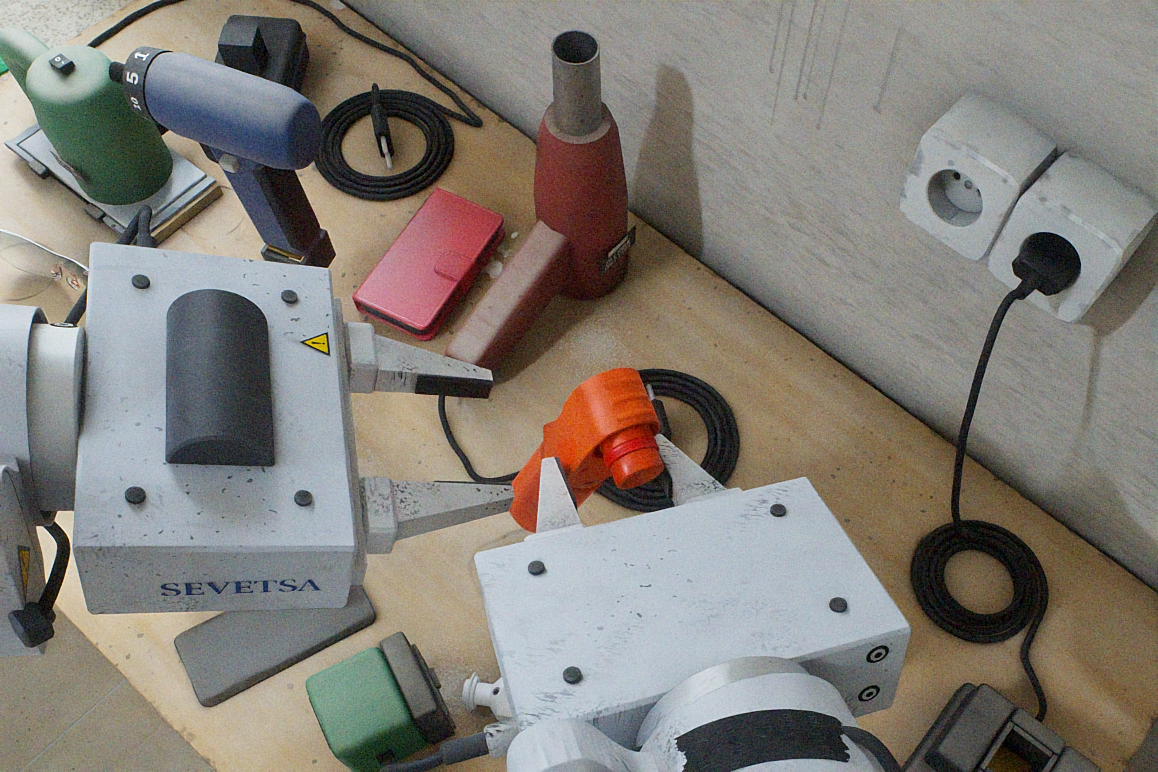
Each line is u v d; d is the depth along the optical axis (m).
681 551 0.341
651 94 0.782
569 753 0.253
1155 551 0.753
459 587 0.749
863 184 0.694
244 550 0.311
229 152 0.670
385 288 0.831
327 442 0.342
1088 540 0.798
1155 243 0.569
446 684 0.719
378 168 0.910
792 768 0.258
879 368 0.828
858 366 0.846
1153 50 0.494
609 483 0.783
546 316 0.851
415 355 0.397
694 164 0.807
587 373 0.830
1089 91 0.532
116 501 0.302
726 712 0.272
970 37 0.558
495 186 0.906
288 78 0.902
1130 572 0.790
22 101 0.926
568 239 0.786
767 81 0.687
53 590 0.316
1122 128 0.534
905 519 0.786
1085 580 0.771
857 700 0.332
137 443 0.315
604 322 0.851
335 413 0.349
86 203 0.880
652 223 0.909
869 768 0.269
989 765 0.682
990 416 0.774
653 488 0.783
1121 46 0.504
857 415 0.823
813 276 0.803
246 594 0.334
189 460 0.316
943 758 0.655
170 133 0.917
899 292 0.746
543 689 0.298
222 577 0.321
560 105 0.695
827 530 0.347
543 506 0.385
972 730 0.660
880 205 0.696
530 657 0.308
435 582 0.750
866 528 0.782
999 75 0.562
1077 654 0.746
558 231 0.782
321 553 0.322
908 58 0.596
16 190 0.884
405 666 0.646
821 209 0.741
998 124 0.569
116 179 0.837
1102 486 0.742
